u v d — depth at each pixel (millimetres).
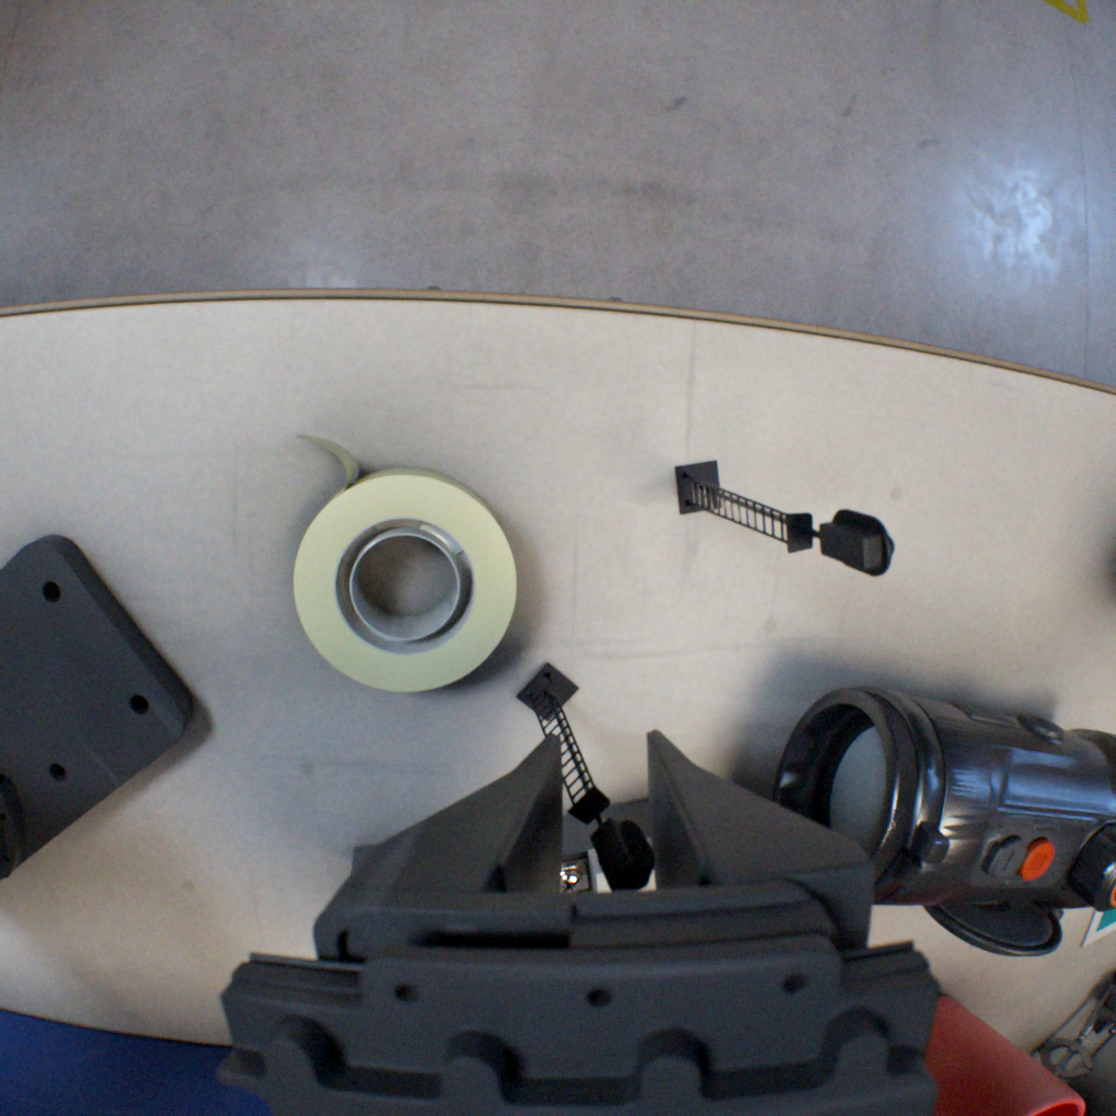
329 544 179
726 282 1087
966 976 289
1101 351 1222
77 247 920
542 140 997
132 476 186
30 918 211
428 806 222
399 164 975
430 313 190
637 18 965
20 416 176
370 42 920
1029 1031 319
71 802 192
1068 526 237
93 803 194
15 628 179
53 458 181
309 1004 71
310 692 208
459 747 219
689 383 204
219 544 195
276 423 190
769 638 226
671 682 224
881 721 185
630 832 146
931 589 232
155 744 193
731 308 1097
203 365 183
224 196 944
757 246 1080
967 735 186
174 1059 220
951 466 223
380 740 214
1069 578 243
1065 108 1092
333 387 190
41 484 182
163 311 178
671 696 225
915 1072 61
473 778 222
